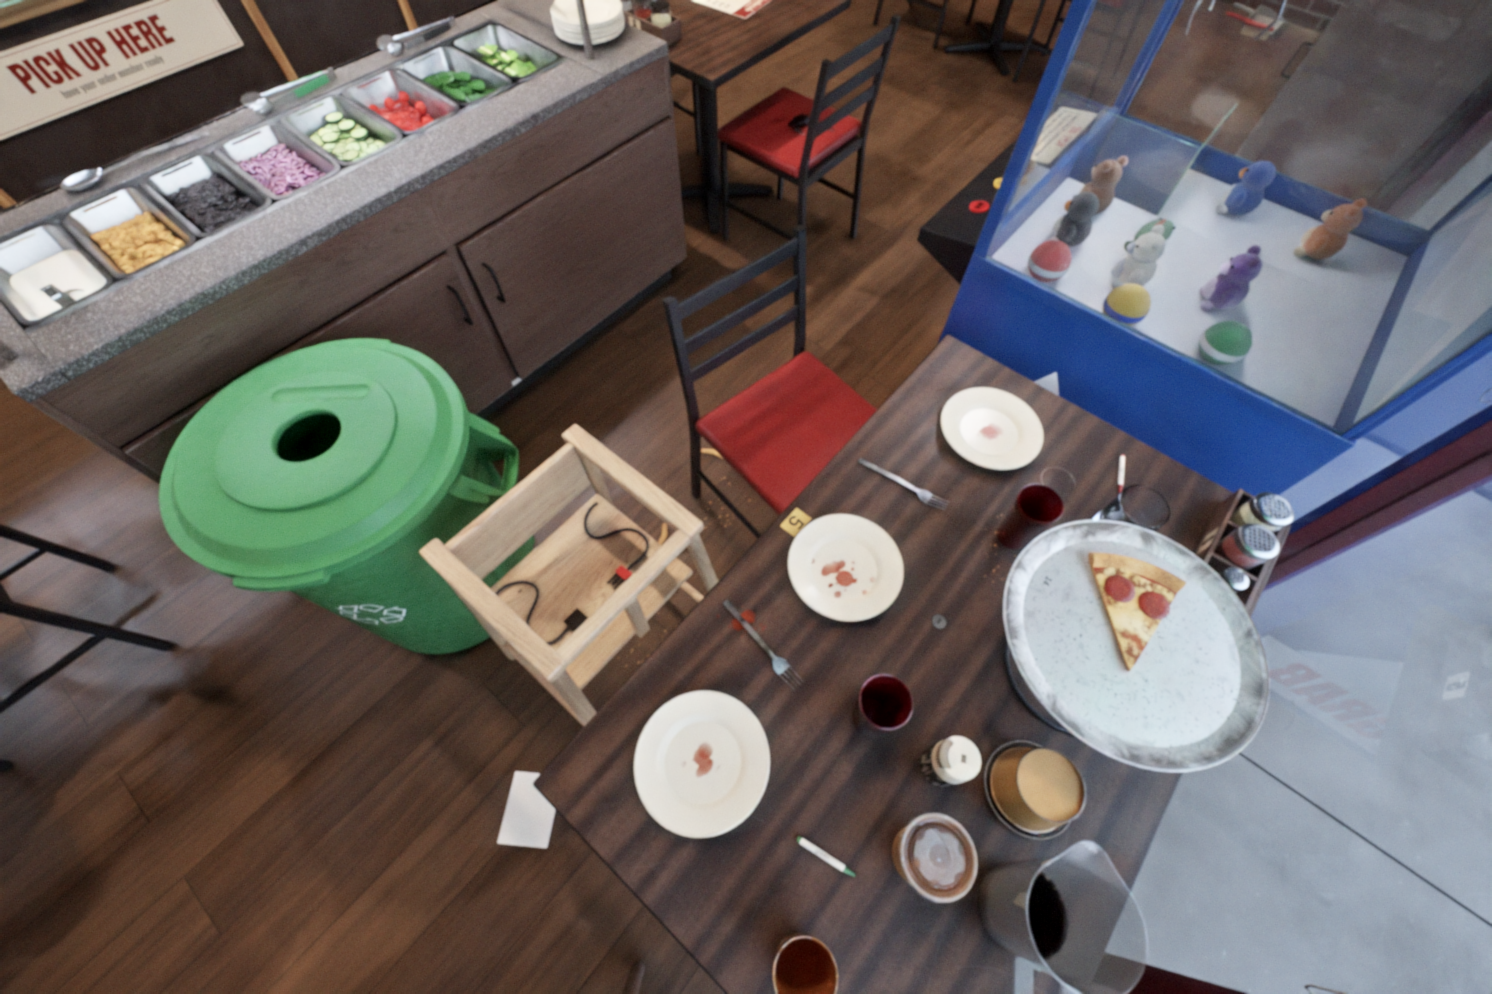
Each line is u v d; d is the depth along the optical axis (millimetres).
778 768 936
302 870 1496
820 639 1037
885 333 2415
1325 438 1145
